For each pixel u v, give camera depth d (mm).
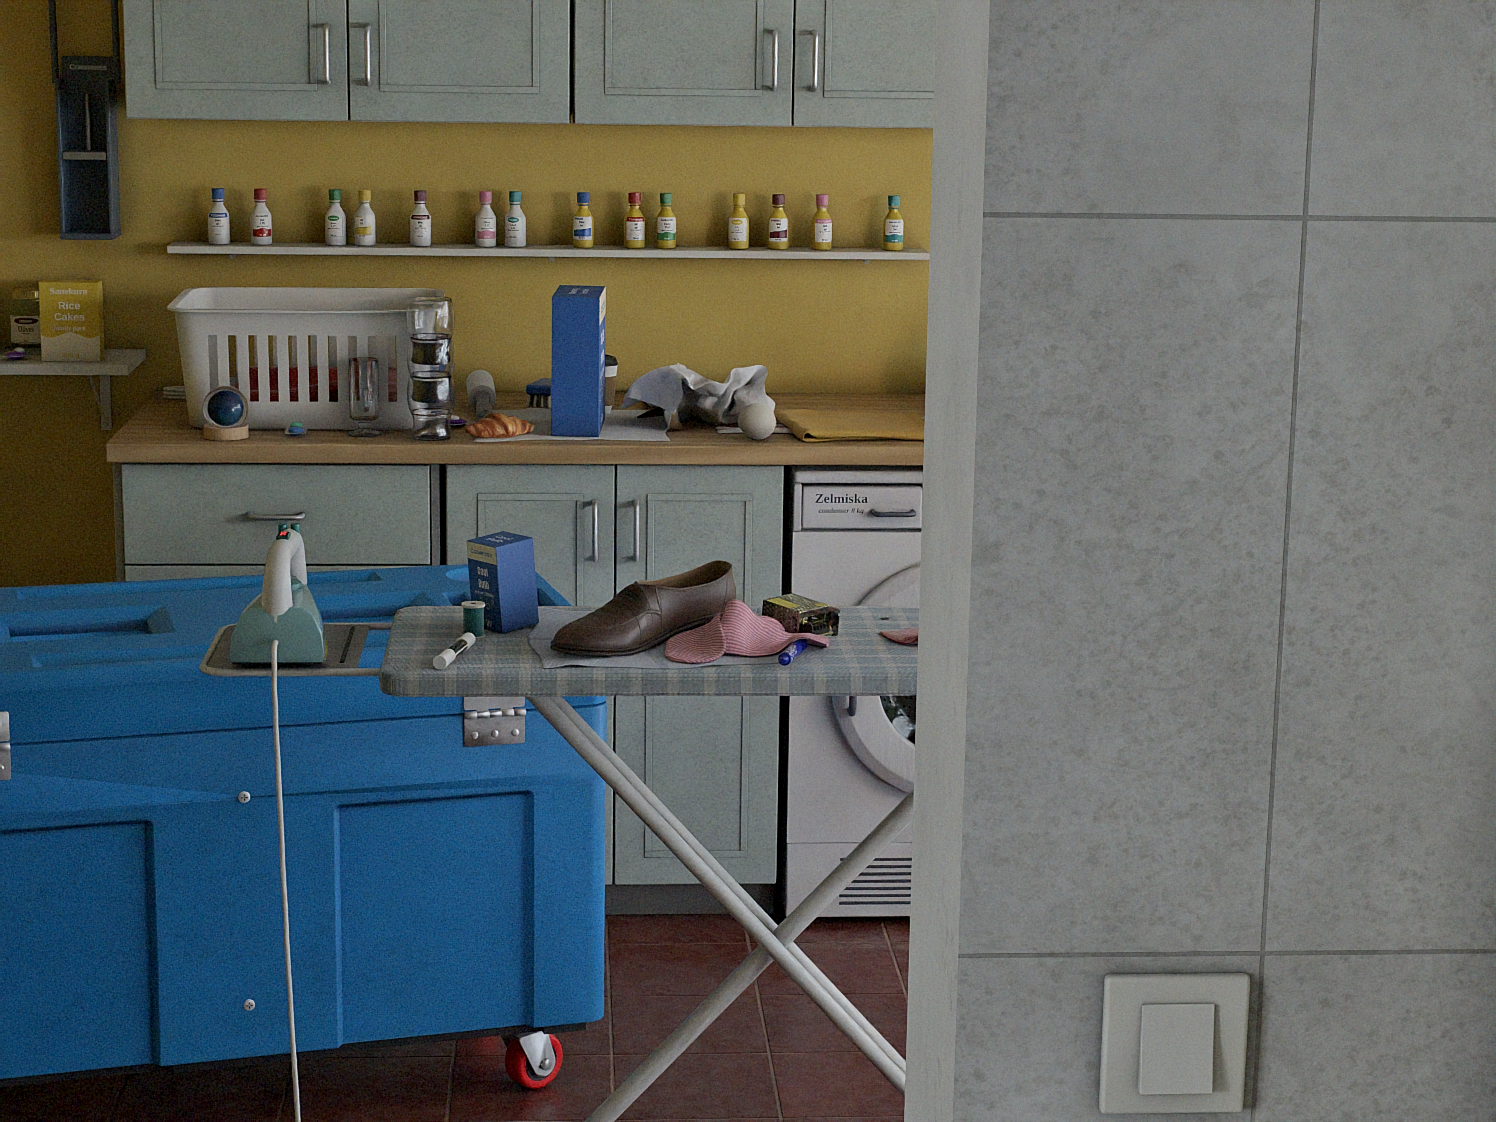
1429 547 1442
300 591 3409
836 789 4961
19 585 5382
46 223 5237
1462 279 1413
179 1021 3956
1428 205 1403
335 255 5287
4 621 4111
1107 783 1458
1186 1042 1479
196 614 4134
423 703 3967
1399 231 1405
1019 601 1433
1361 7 1379
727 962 4820
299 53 4890
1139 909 1474
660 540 4837
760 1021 4551
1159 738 1454
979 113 1400
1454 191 1403
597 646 3370
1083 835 1463
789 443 4825
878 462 4813
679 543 4841
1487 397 1427
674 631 3464
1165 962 1482
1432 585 1447
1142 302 1404
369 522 4796
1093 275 1399
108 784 3851
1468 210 1405
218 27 4871
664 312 5354
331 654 3422
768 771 4941
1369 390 1422
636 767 4923
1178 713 1452
